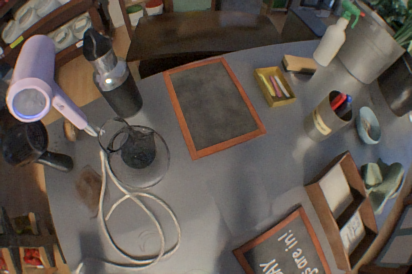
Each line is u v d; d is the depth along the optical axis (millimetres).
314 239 257
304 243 258
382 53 295
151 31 1204
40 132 211
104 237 267
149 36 1175
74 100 1469
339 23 321
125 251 259
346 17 287
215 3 1832
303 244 257
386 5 275
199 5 1744
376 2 315
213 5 1794
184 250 268
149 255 260
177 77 415
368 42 321
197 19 1273
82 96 1486
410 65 237
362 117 381
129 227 281
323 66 467
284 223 279
